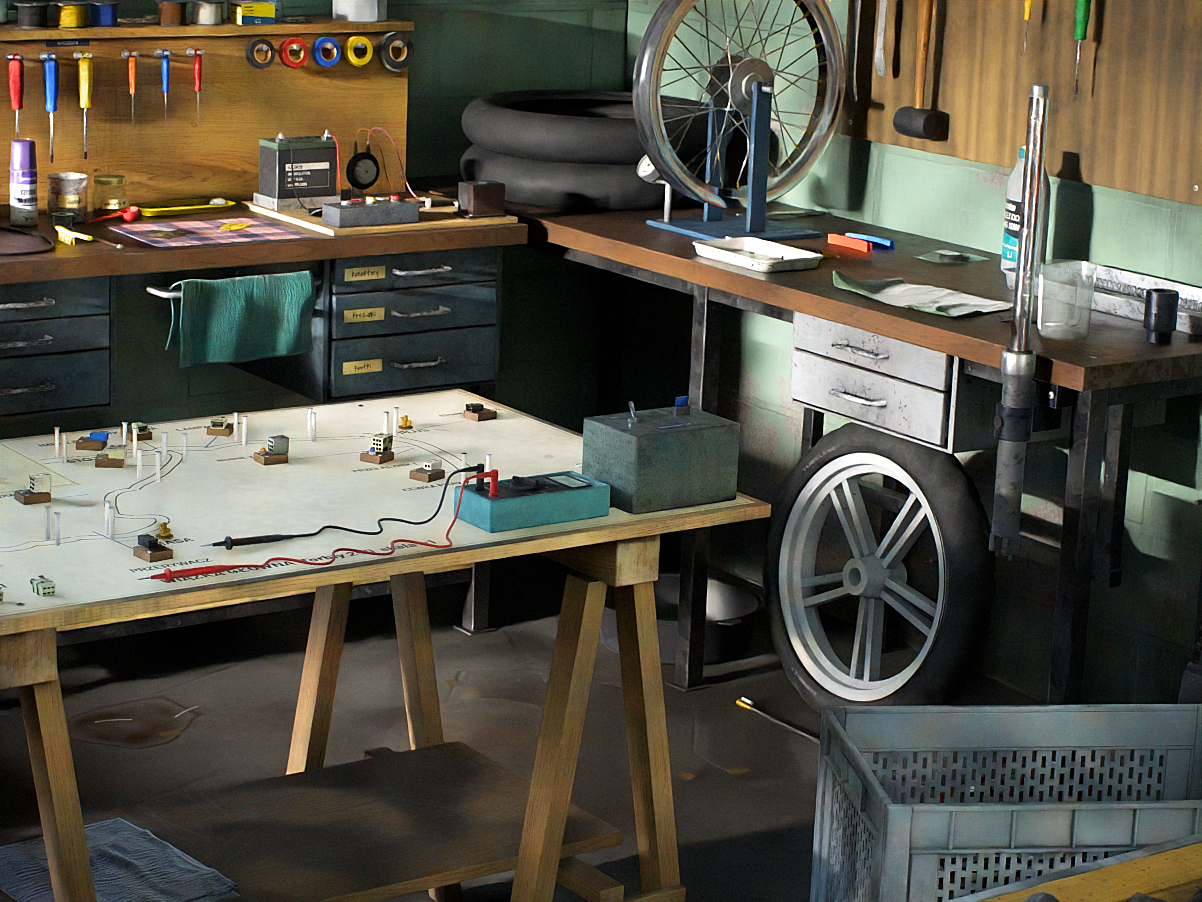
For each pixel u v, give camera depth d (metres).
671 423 3.613
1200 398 4.976
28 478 3.616
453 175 6.078
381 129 5.609
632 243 5.301
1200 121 4.883
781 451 5.975
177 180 5.502
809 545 5.296
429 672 4.198
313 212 5.366
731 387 6.096
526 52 6.130
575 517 3.519
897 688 5.029
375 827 3.809
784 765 4.990
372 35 5.688
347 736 5.047
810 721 5.228
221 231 5.221
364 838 3.768
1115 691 5.227
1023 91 5.234
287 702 5.215
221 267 5.099
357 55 5.678
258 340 5.121
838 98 5.539
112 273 4.972
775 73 5.433
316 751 4.109
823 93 5.542
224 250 5.093
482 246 5.422
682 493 3.598
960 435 4.678
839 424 5.806
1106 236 5.123
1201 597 4.550
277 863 3.671
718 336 5.232
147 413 5.778
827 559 5.884
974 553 4.908
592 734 5.109
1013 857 3.695
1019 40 5.228
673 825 3.743
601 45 6.243
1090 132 5.103
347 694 5.273
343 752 4.965
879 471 5.120
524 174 5.669
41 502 3.503
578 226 5.472
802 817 4.745
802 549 5.288
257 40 5.496
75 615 3.083
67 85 5.322
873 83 5.579
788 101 5.831
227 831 3.773
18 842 3.707
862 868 3.811
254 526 3.438
